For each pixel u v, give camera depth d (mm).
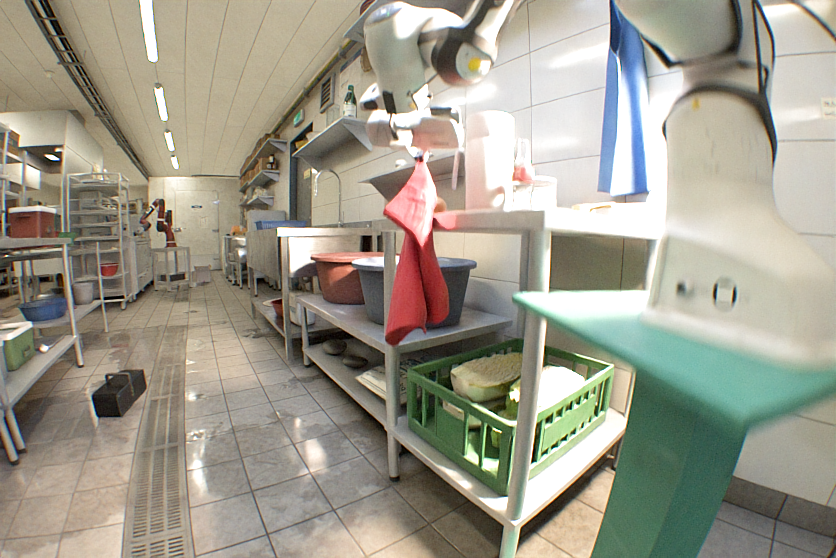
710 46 241
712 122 242
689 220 273
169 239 4561
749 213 229
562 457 832
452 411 953
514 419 876
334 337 2623
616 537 354
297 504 894
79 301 2078
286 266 1935
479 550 757
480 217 603
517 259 1441
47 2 1082
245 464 1048
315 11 2144
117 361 1796
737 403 131
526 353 573
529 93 1296
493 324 1369
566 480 739
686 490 279
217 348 2225
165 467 952
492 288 1570
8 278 3554
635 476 339
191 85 3076
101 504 703
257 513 833
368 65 2330
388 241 919
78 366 1623
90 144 3344
